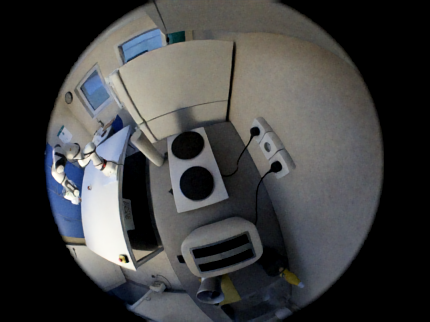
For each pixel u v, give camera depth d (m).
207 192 0.384
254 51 0.195
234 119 0.623
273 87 0.231
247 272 0.261
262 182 0.485
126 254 0.306
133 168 1.232
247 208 0.428
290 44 0.070
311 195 0.195
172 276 0.684
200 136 0.510
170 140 0.514
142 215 0.936
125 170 1.211
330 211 0.112
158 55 0.195
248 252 0.219
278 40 0.087
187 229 0.382
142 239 0.780
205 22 0.076
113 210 0.464
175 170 0.436
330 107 0.084
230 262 0.193
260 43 0.146
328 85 0.061
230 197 0.454
